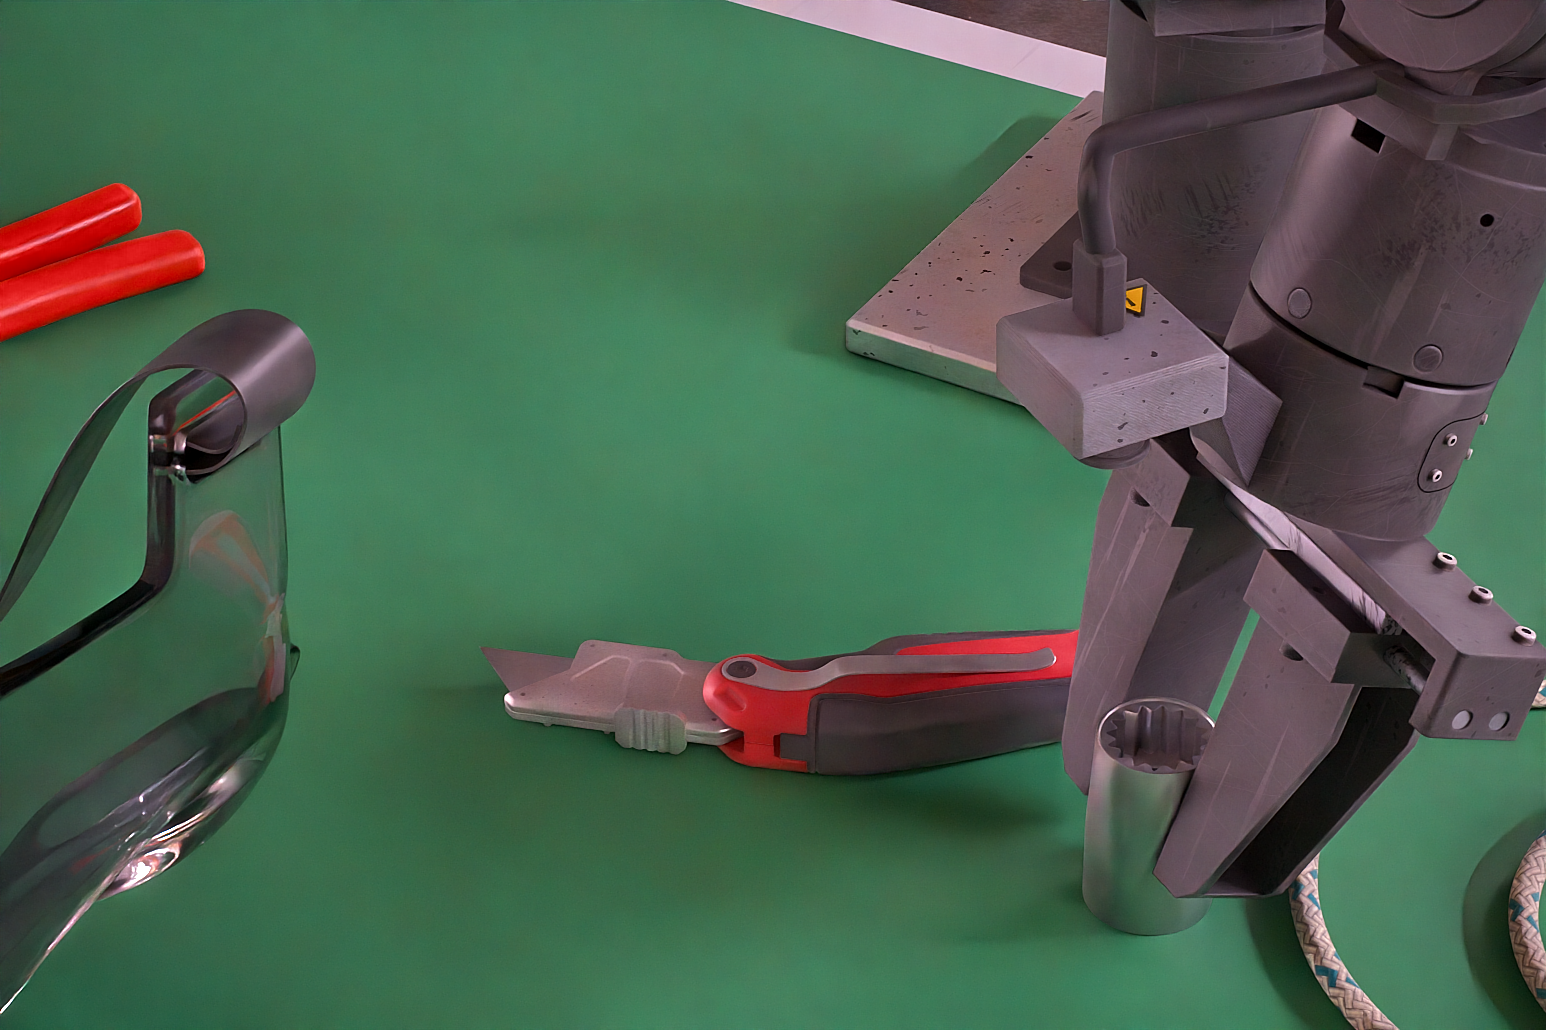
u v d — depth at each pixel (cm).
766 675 88.9
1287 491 78.1
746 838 87.2
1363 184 75.7
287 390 71.6
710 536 97.1
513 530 97.4
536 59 118.4
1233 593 83.9
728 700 88.6
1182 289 102.4
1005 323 76.8
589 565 96.1
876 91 116.5
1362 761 80.3
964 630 93.8
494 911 85.2
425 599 95.0
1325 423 77.4
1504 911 85.0
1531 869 85.1
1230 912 85.0
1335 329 76.7
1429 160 74.9
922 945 84.2
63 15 121.1
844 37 119.4
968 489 98.8
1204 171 100.1
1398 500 78.2
